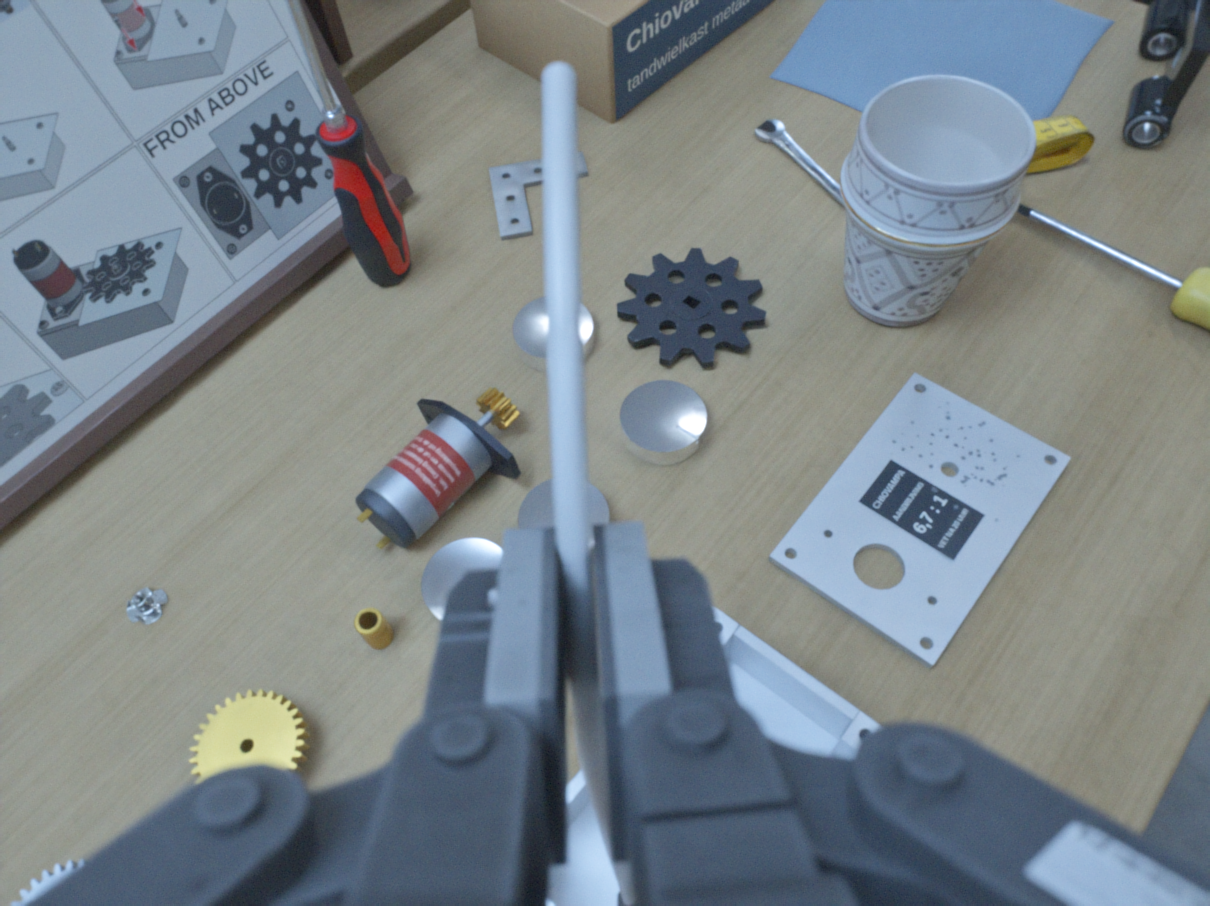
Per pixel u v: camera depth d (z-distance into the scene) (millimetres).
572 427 109
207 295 504
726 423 472
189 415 497
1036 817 69
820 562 424
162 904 67
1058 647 402
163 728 409
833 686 399
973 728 386
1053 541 427
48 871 362
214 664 423
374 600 434
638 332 494
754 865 67
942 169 472
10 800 397
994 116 434
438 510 434
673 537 441
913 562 421
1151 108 534
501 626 98
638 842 81
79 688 422
